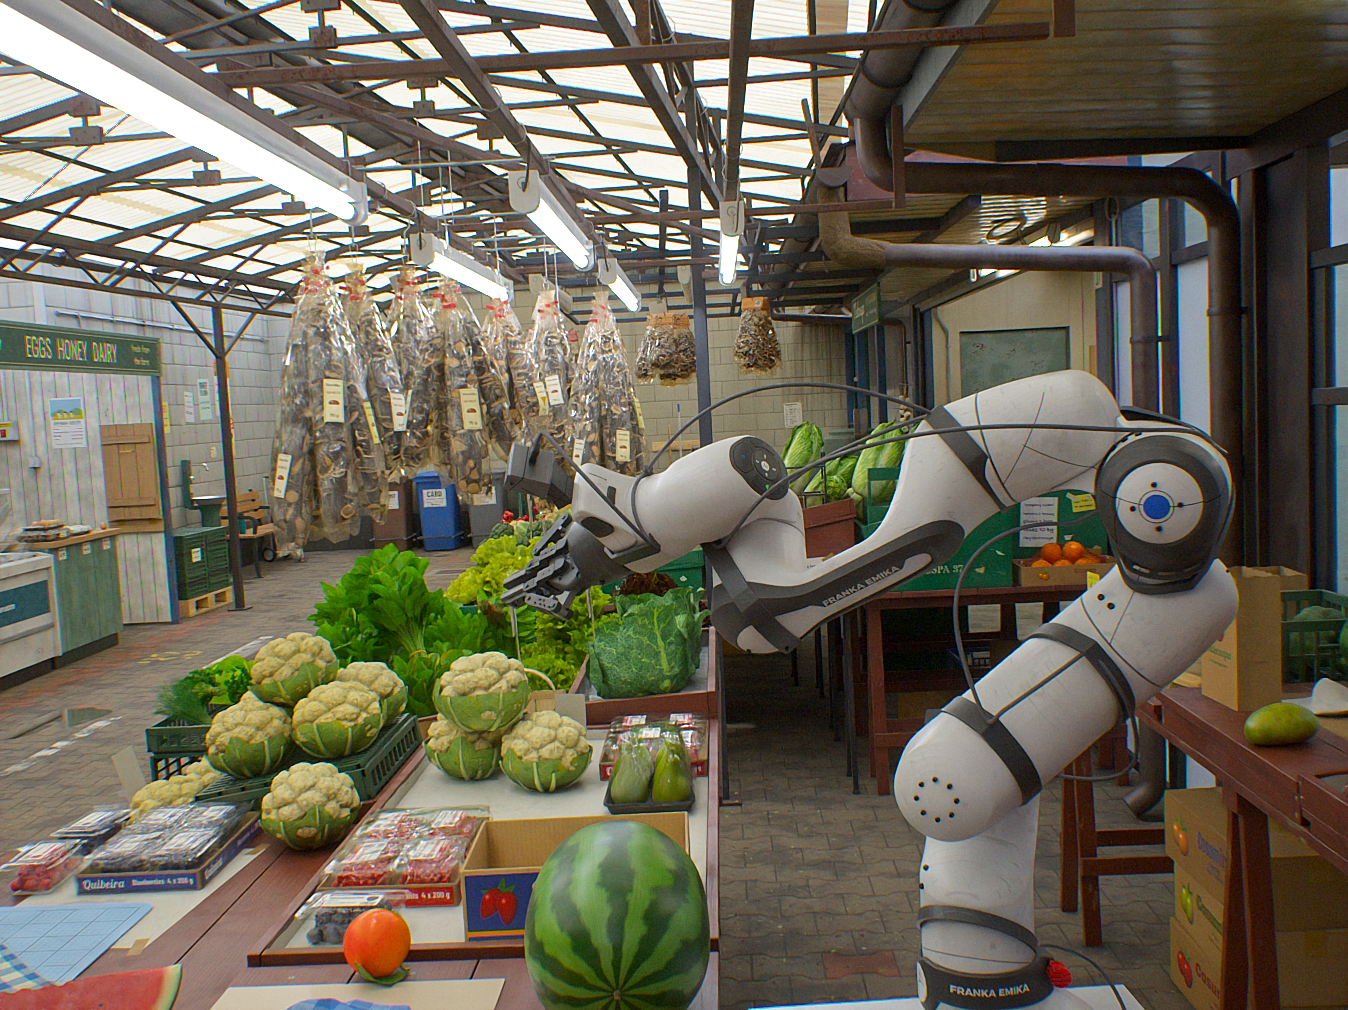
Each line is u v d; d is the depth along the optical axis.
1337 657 2.770
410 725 2.675
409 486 14.898
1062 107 3.281
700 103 5.046
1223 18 2.523
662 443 15.095
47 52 1.267
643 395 15.080
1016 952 1.219
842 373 14.975
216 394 13.518
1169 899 3.838
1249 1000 2.817
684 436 15.104
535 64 1.817
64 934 1.853
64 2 1.371
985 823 1.141
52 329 8.449
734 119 2.102
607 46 5.289
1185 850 3.160
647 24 3.524
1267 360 3.688
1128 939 3.580
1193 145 3.690
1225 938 2.516
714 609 1.235
